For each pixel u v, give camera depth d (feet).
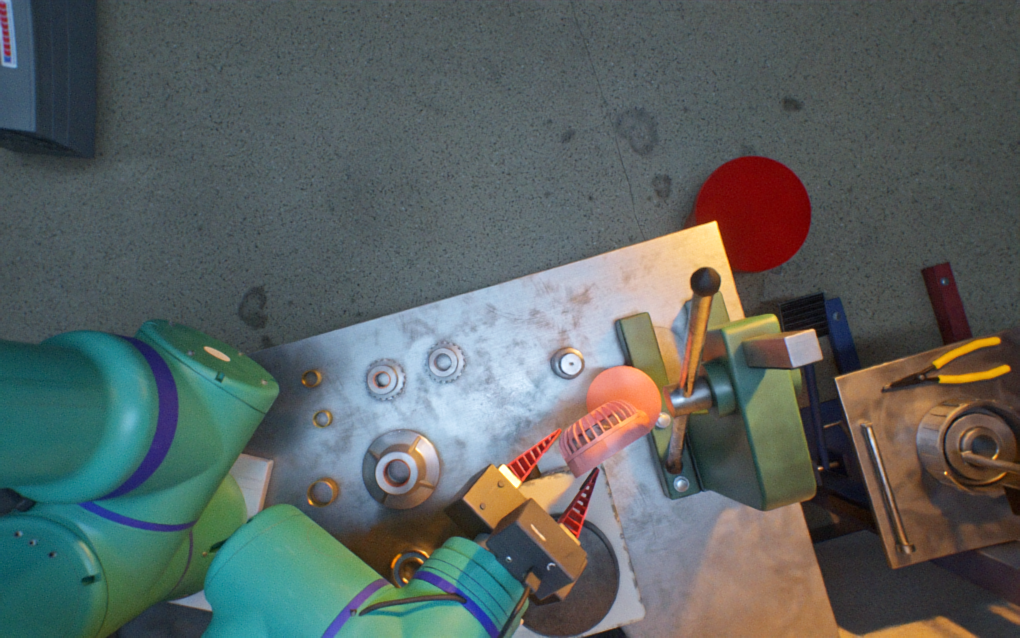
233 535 1.785
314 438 3.111
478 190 6.130
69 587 2.107
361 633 1.665
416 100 6.159
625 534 3.095
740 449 2.210
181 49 6.176
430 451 3.075
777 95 6.161
